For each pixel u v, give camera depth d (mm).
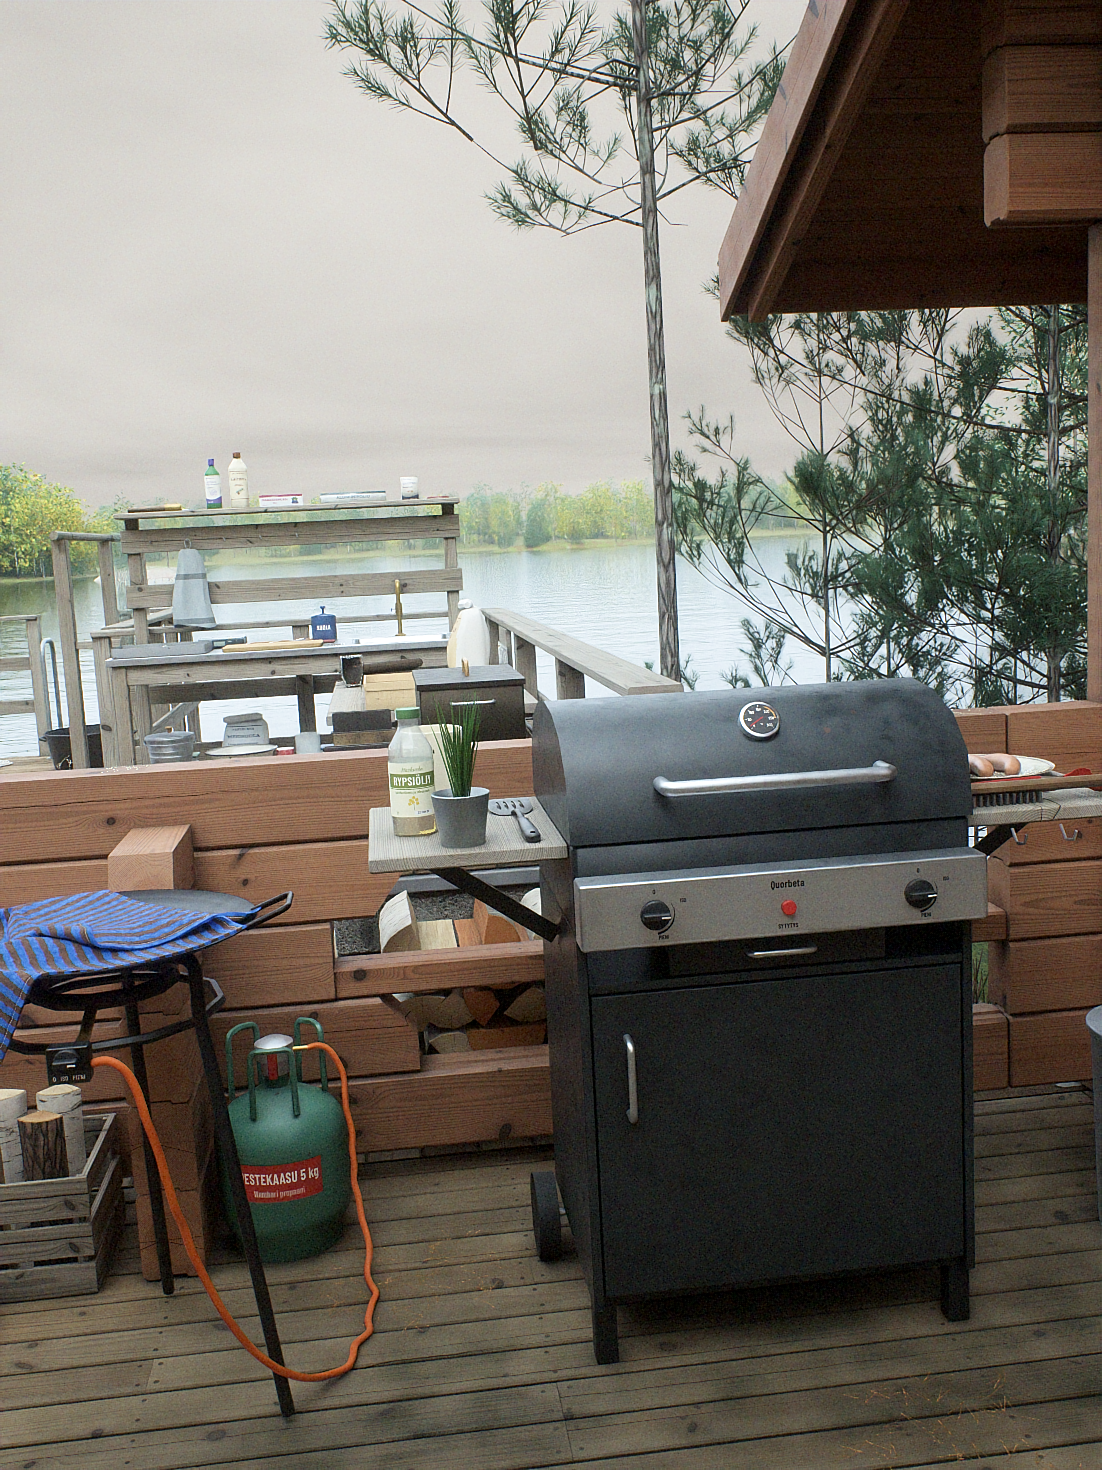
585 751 2107
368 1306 2395
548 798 2312
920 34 3015
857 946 2149
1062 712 2926
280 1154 2531
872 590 5962
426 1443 2038
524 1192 2811
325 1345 2304
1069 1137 2931
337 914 2794
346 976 2825
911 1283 2399
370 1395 2161
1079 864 2978
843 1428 2034
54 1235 2482
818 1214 2199
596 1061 2121
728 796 2099
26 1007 2742
